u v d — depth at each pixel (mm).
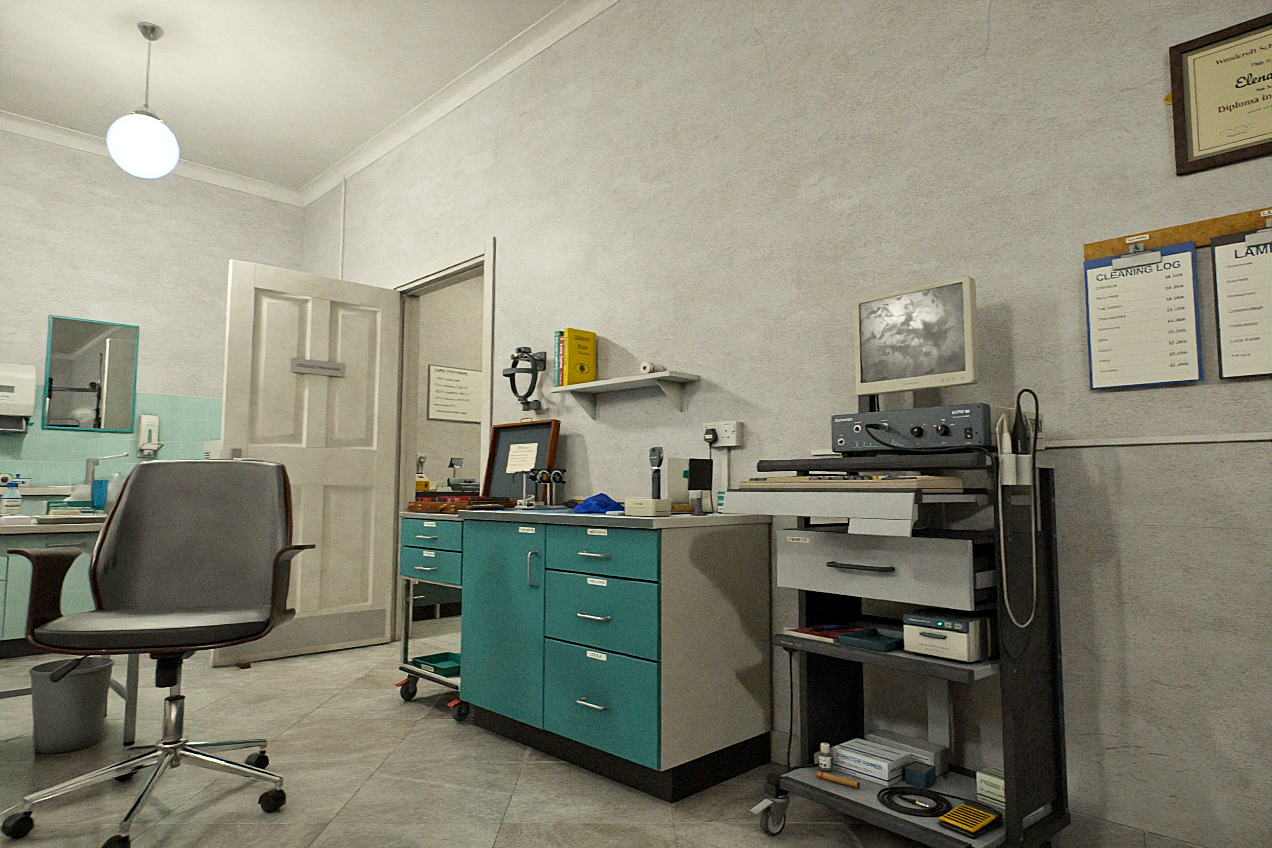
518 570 2609
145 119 3479
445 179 4227
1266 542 1642
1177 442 1755
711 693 2282
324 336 4192
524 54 3729
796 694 2444
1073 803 1871
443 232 4208
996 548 1588
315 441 4126
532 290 3587
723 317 2753
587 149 3361
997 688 2012
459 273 4148
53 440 4541
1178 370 1751
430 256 4294
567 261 3413
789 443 2520
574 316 3355
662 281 2983
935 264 2203
